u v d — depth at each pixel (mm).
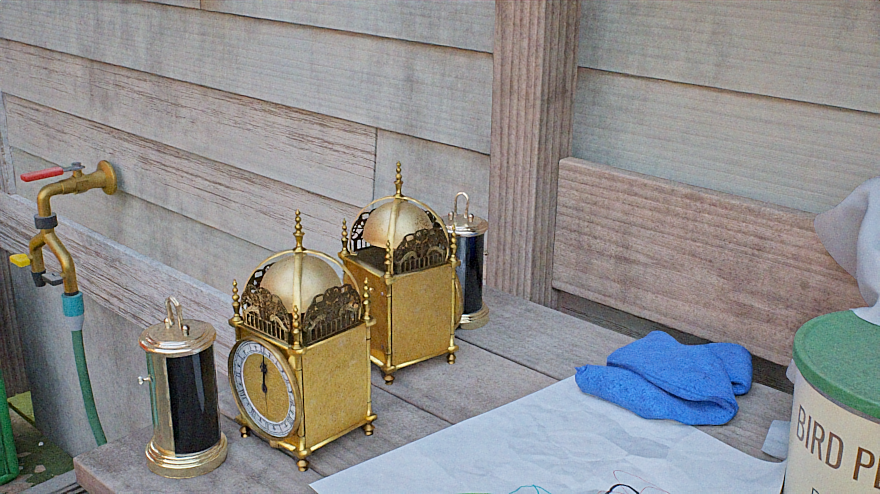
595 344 872
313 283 655
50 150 1891
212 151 1486
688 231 860
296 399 648
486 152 1091
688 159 919
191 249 1616
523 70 898
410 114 1164
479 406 765
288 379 648
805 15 808
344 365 682
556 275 981
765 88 844
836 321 640
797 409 605
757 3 835
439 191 1167
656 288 900
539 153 915
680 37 891
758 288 826
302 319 687
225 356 1588
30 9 1803
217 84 1428
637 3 916
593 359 844
